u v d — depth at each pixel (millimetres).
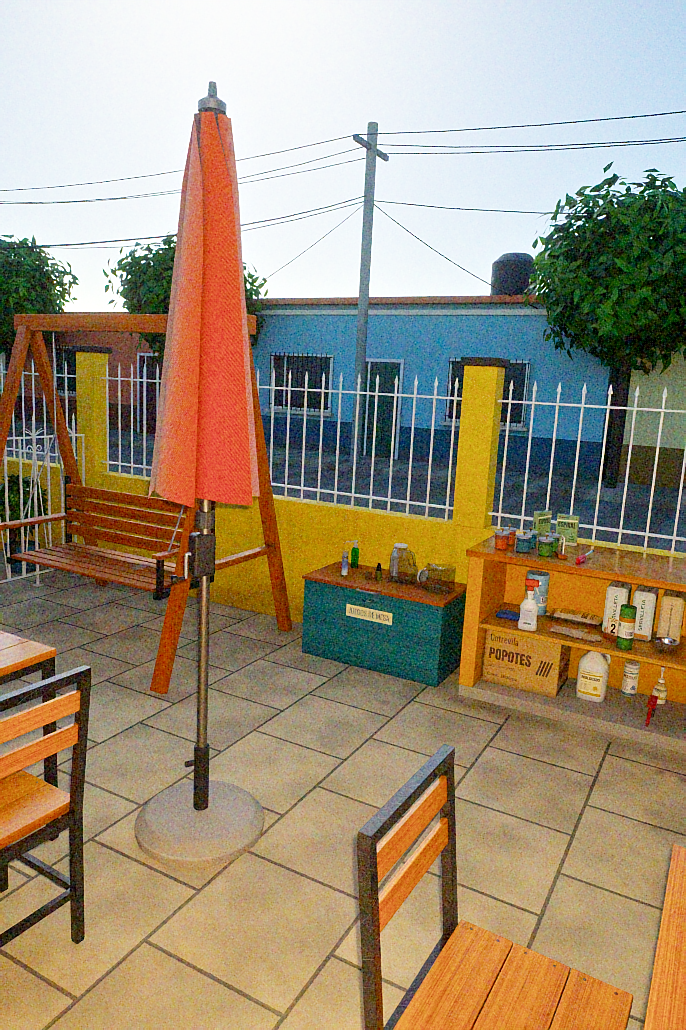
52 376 4905
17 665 2349
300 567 4968
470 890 2438
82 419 5802
